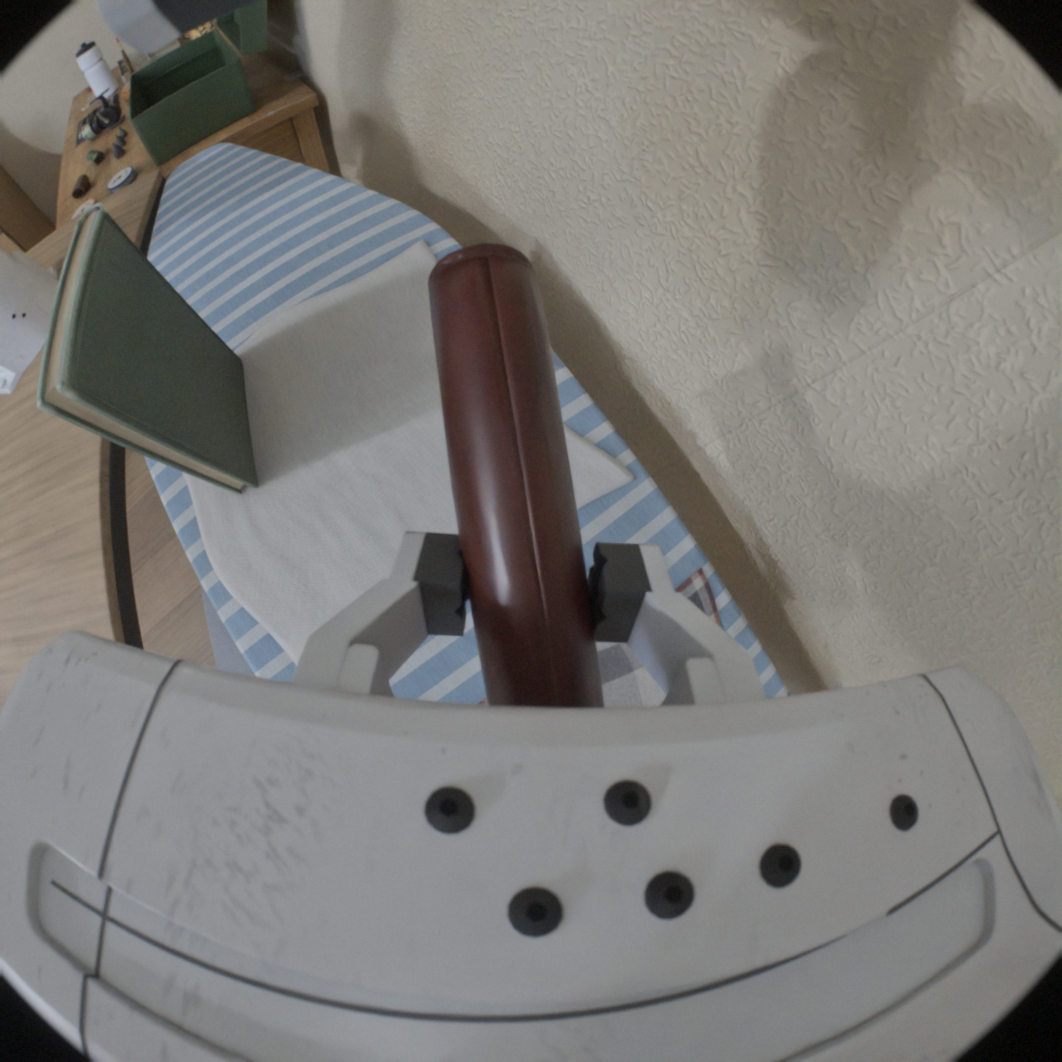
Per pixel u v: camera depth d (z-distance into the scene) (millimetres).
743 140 164
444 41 247
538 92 240
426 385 345
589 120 233
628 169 245
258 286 338
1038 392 104
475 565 86
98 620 271
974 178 77
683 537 357
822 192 151
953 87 52
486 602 85
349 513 324
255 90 464
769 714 54
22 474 268
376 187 625
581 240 345
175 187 340
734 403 324
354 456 330
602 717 55
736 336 278
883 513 245
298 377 332
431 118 363
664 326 337
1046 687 141
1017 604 158
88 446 287
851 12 58
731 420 340
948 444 172
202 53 384
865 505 257
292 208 354
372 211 363
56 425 282
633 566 91
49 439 279
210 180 347
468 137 347
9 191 459
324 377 335
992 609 180
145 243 342
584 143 254
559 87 223
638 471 359
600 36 164
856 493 260
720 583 358
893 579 263
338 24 304
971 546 183
